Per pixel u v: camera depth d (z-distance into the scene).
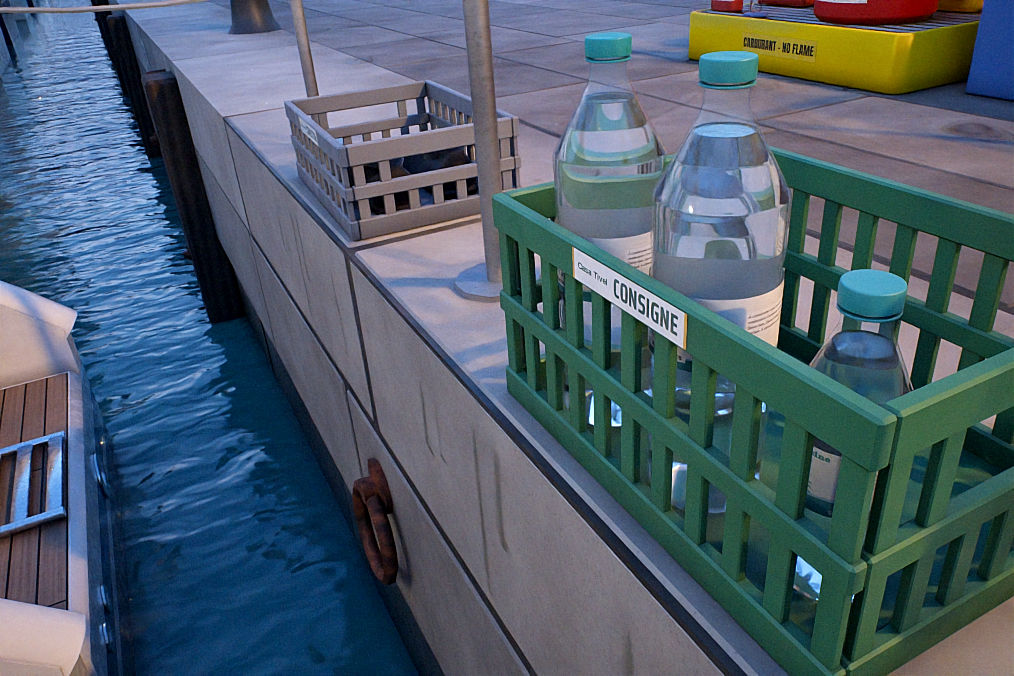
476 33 0.828
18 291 2.272
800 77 1.944
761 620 0.471
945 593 0.459
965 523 0.425
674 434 0.502
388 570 1.293
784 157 0.713
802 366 0.390
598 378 0.577
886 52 1.712
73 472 1.907
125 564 2.136
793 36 1.928
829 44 1.840
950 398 0.364
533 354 0.681
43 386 2.272
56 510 1.718
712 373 0.456
